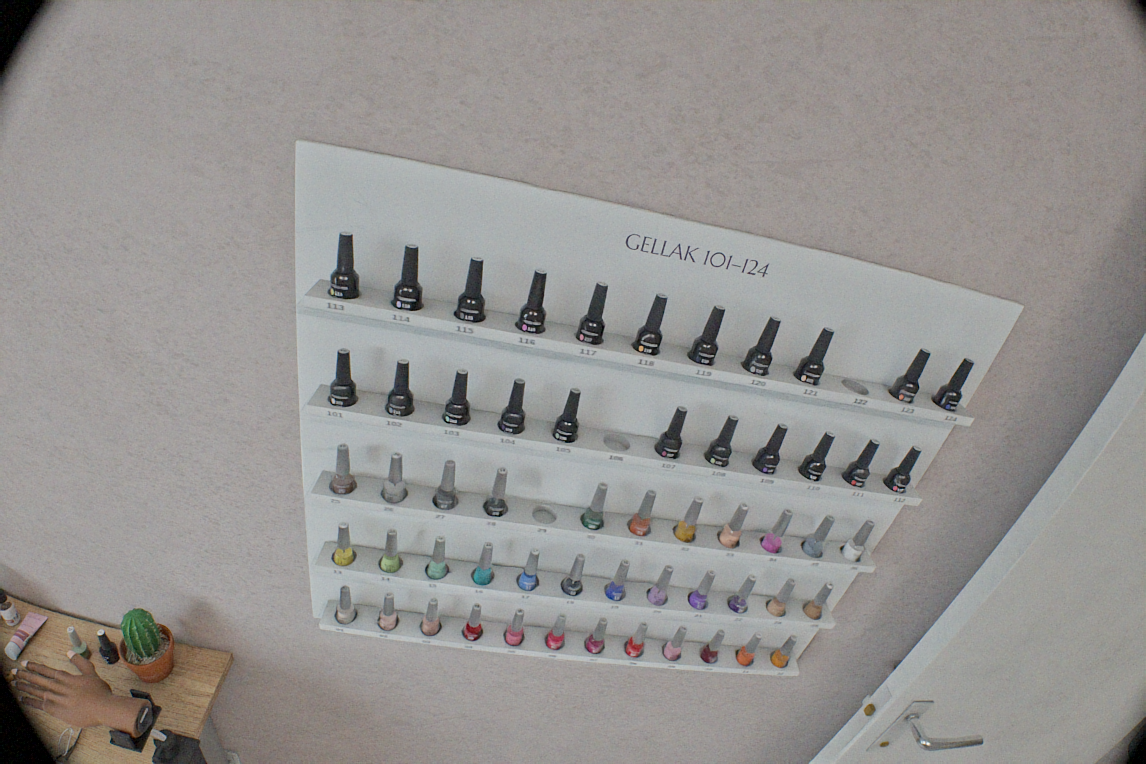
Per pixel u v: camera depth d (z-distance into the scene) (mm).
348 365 652
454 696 1079
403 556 840
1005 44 539
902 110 574
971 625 784
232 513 818
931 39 538
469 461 769
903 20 529
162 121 544
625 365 704
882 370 724
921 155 598
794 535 869
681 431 719
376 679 1044
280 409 729
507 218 606
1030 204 629
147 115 540
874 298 671
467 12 516
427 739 1166
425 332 669
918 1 519
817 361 670
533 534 844
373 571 805
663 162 595
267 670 1026
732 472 731
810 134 585
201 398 716
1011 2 517
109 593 910
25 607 902
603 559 877
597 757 1230
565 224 612
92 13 481
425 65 537
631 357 639
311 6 503
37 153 545
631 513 831
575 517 795
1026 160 602
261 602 923
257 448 759
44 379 690
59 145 544
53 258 608
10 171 550
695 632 982
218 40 511
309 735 1155
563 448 700
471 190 589
